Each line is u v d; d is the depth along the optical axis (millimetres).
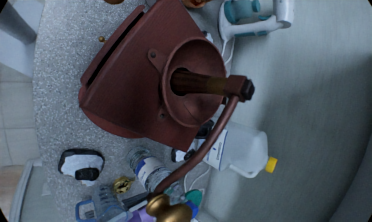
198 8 334
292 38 376
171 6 161
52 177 201
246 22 498
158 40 163
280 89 423
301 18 342
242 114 534
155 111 185
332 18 267
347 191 242
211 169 651
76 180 239
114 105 145
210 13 400
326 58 304
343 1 222
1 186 470
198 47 176
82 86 213
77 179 219
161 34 163
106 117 142
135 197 357
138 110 168
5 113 515
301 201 349
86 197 259
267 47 446
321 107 326
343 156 269
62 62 187
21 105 597
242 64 527
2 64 446
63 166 204
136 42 145
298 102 380
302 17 339
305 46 348
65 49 185
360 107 237
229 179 574
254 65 489
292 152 391
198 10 364
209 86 151
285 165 405
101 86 131
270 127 451
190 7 333
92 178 235
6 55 449
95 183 272
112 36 167
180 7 170
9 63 478
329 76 303
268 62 448
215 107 212
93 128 252
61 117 205
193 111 207
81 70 214
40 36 149
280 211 398
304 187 349
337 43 272
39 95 171
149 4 261
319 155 325
